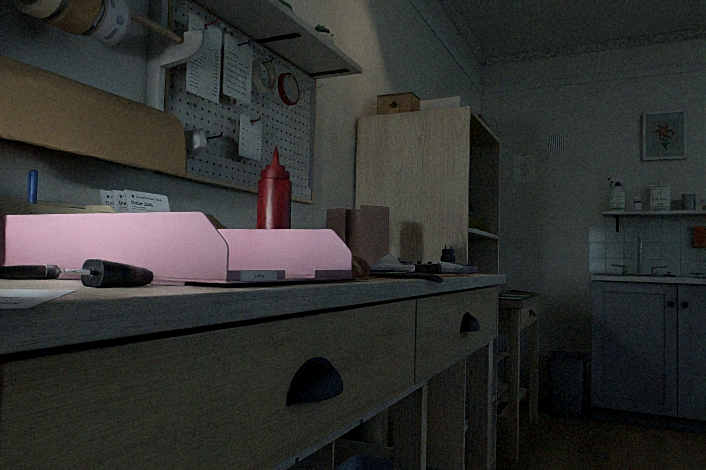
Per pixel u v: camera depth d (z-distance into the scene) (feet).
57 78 2.843
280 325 1.753
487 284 4.407
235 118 4.829
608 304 10.818
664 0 10.596
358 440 5.970
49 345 1.000
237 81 4.610
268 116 5.286
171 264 1.671
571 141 12.906
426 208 6.729
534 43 12.813
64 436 1.067
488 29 12.117
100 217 1.813
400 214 6.871
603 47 12.645
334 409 2.094
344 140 6.934
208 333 1.443
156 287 1.537
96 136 2.974
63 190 3.414
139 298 1.189
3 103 2.526
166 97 4.070
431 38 10.158
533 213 13.191
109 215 1.796
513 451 8.471
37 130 2.667
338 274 2.219
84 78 3.484
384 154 7.006
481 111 13.856
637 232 12.211
